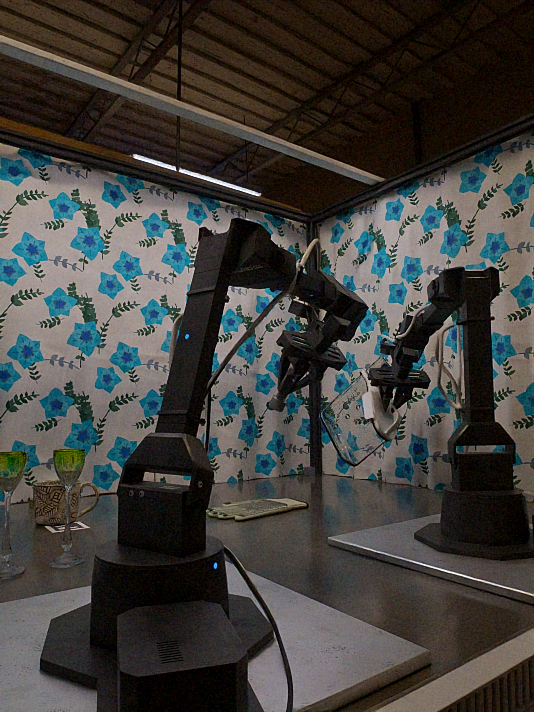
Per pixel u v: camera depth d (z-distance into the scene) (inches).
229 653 13.23
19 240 51.78
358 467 65.42
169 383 21.47
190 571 17.62
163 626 14.92
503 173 52.17
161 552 18.67
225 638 14.11
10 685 15.52
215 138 201.78
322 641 18.54
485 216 53.92
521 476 48.76
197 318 22.07
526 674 18.19
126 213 59.41
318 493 54.31
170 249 61.58
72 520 40.40
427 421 57.80
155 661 12.81
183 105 47.42
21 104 177.10
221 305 22.43
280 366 37.72
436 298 36.89
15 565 29.40
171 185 61.45
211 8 135.20
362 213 68.49
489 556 28.39
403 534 34.28
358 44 148.65
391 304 63.10
